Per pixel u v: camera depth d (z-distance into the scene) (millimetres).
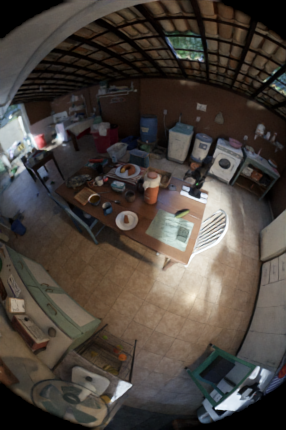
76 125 2742
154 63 1262
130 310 1165
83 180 1265
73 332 492
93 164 1462
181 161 2789
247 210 2034
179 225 987
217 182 2509
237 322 901
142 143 3012
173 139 2441
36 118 3363
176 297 1252
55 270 1392
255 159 1715
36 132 3781
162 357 761
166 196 1176
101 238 1731
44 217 1931
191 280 1369
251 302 1028
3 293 434
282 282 691
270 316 558
